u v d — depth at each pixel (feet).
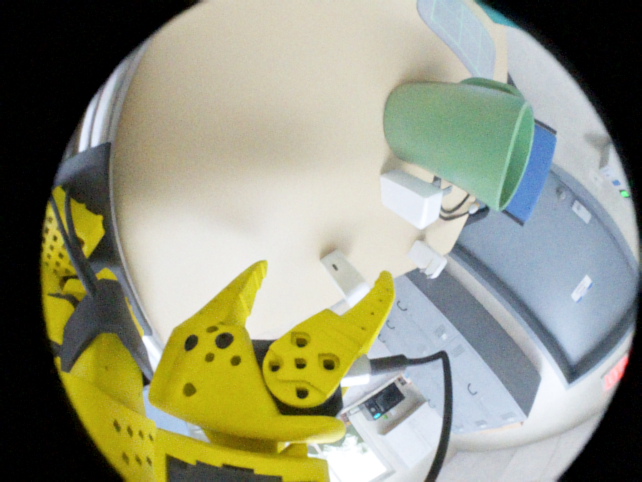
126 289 0.184
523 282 2.900
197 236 0.310
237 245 0.383
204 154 0.222
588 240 1.099
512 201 1.646
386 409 5.567
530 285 2.728
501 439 2.739
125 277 0.179
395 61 0.229
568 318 1.724
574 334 1.495
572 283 1.634
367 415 5.789
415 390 7.100
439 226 0.859
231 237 0.362
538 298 2.546
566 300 1.801
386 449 5.284
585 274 1.270
